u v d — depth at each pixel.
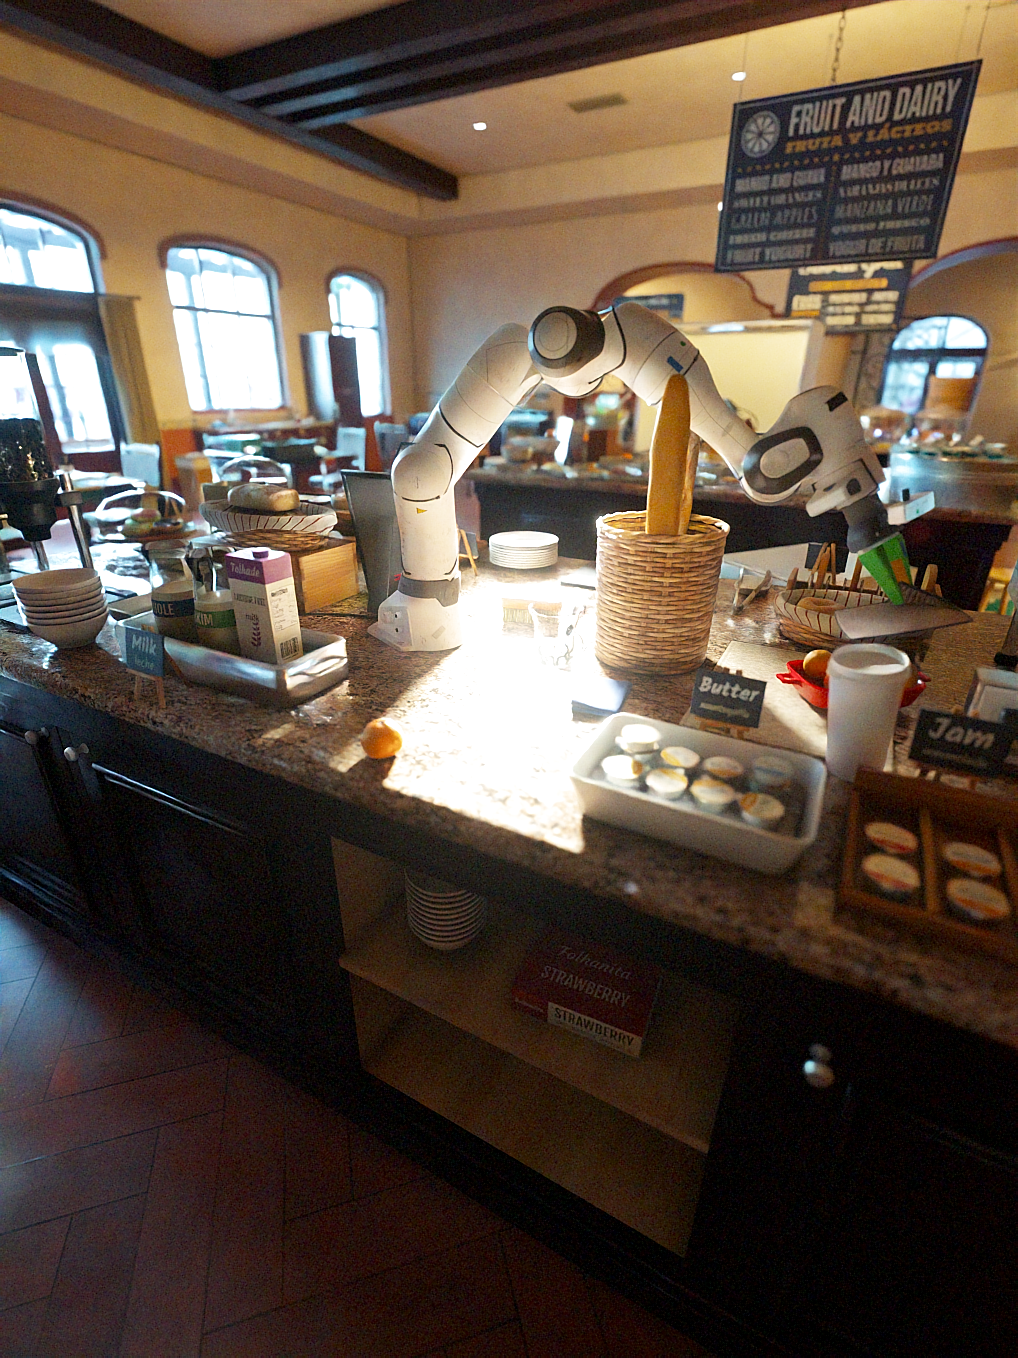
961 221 7.403
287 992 1.293
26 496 1.355
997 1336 0.776
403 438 7.702
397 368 10.986
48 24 4.739
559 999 1.051
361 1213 1.208
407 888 1.141
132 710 1.082
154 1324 1.064
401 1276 1.123
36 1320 1.068
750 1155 0.863
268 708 1.065
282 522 1.458
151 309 7.234
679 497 1.052
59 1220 1.196
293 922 1.213
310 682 1.091
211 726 1.010
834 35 5.339
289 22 5.190
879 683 0.788
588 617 1.489
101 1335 1.052
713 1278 0.998
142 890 1.472
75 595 1.247
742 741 0.844
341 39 5.215
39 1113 1.370
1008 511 2.782
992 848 0.733
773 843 0.674
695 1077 0.985
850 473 0.965
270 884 1.176
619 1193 1.134
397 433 7.704
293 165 7.481
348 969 1.182
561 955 1.132
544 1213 1.136
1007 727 0.770
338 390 9.250
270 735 0.984
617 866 0.722
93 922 1.711
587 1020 1.026
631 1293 1.084
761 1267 0.935
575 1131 1.228
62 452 6.948
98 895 1.624
